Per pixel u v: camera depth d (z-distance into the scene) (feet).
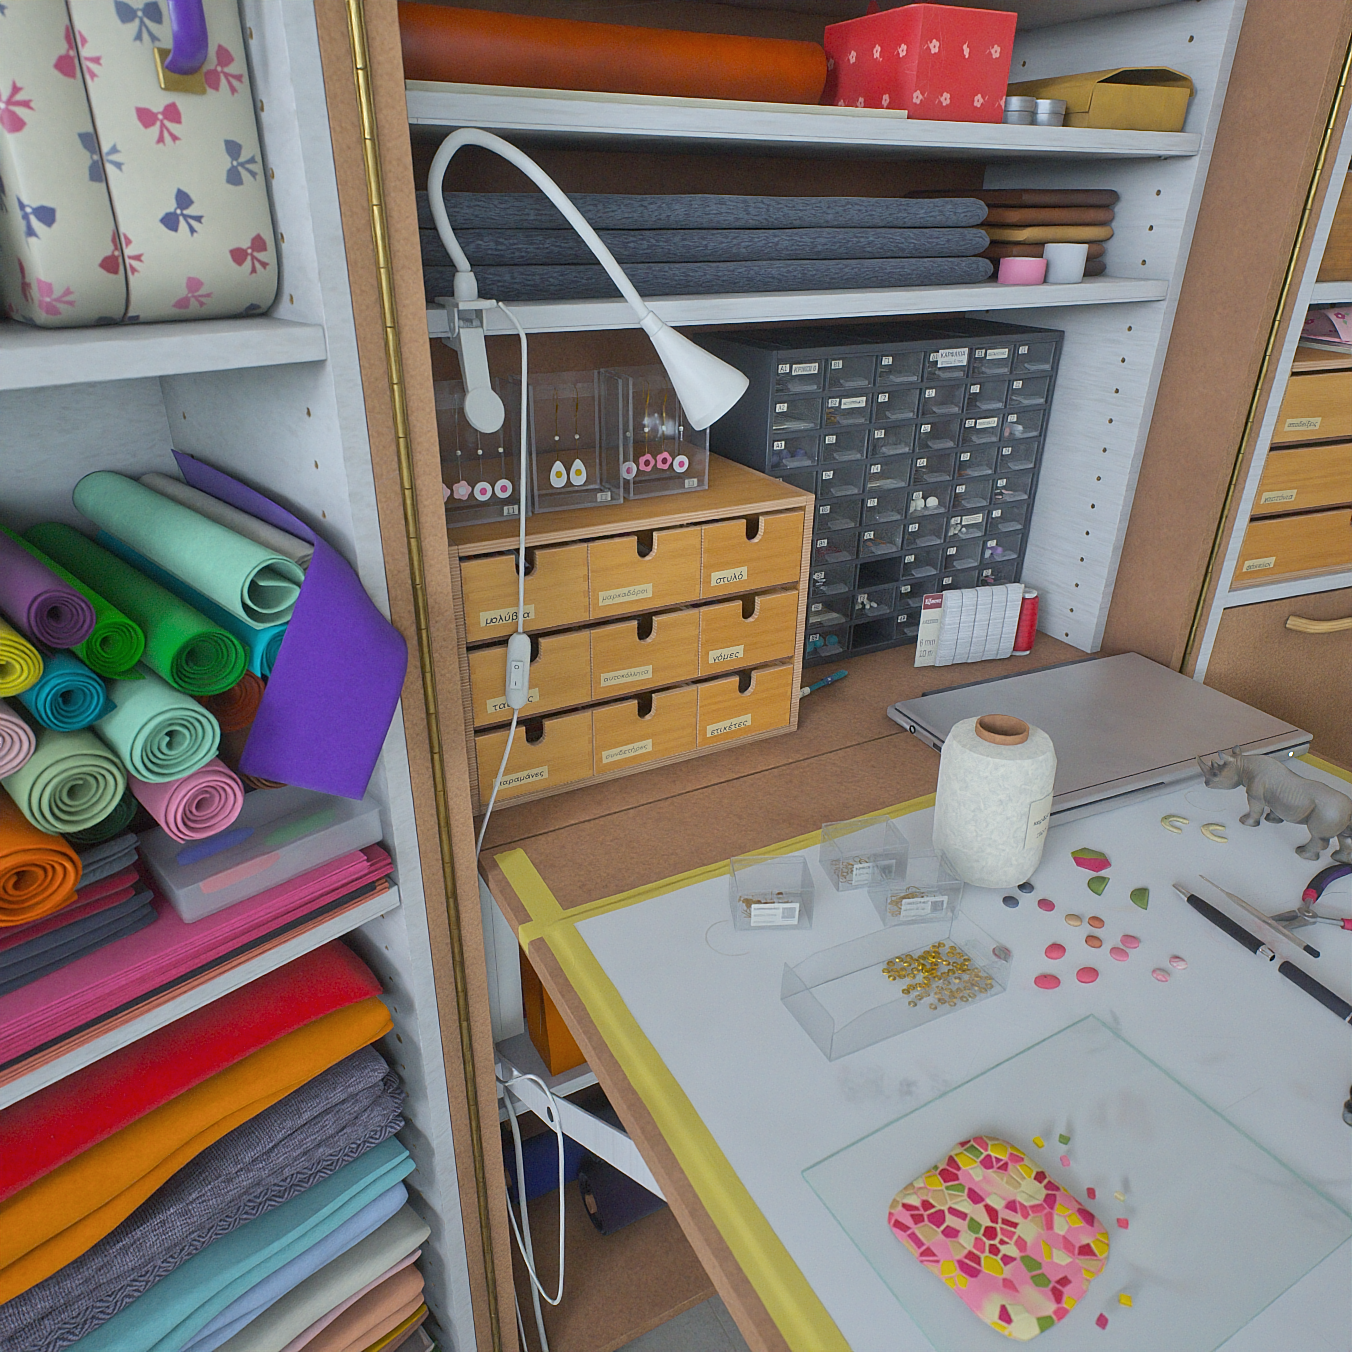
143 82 1.594
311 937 2.220
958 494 3.722
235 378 2.148
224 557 1.868
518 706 2.531
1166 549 3.519
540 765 2.814
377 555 2.026
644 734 2.949
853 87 2.774
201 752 1.781
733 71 2.614
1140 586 3.642
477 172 2.980
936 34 2.554
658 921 2.365
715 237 2.587
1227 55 2.990
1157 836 2.709
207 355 1.682
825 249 2.750
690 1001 2.130
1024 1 3.055
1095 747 2.997
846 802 2.857
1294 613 3.778
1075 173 3.488
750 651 3.019
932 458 3.744
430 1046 2.599
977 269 3.022
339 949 2.514
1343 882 2.536
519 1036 3.571
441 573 2.132
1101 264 3.391
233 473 2.317
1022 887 2.485
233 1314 2.401
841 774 2.997
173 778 1.749
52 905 1.639
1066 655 3.809
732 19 3.162
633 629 2.783
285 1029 2.280
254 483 2.248
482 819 2.760
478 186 2.997
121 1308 2.224
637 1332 3.641
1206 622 3.585
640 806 2.842
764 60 2.644
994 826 2.355
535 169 2.049
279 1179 2.350
